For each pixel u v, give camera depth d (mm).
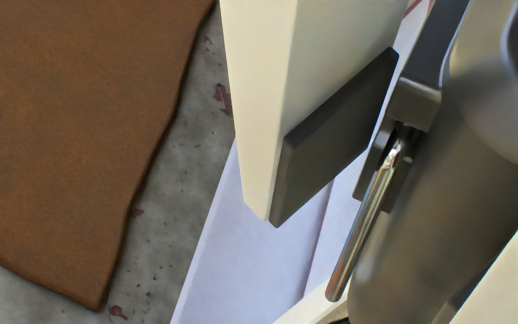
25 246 1888
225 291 2051
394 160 184
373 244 215
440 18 179
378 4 152
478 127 167
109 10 2226
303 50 143
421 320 212
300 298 2126
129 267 1979
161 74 2207
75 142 2037
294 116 161
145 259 2003
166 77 2209
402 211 197
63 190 1980
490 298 144
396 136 184
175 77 2218
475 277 160
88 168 2024
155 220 2052
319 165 183
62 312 1876
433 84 174
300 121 165
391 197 199
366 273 220
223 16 149
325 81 160
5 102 2008
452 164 176
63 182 1988
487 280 141
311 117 166
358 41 157
